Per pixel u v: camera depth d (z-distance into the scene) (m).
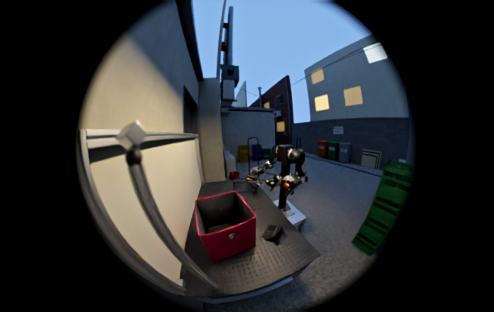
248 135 5.220
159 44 0.301
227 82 2.239
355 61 2.785
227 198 0.620
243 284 0.217
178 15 0.298
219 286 0.195
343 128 3.624
